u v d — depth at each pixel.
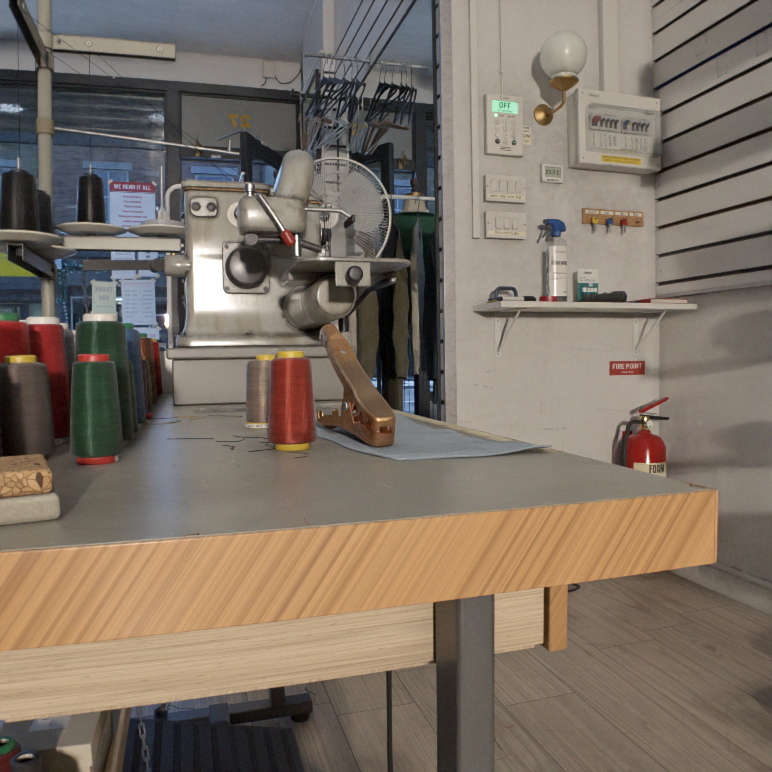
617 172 2.335
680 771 1.225
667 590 2.189
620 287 2.356
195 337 1.063
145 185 4.356
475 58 2.150
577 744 1.328
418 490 0.365
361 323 2.784
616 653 1.736
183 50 4.337
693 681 1.570
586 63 2.283
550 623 0.460
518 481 0.386
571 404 2.318
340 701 1.520
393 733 1.385
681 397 2.311
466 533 0.311
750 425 2.019
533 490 0.360
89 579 0.265
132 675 0.380
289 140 4.612
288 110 4.601
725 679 1.573
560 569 0.327
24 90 4.226
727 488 2.115
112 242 1.292
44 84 1.244
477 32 2.163
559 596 0.460
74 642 0.264
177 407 1.001
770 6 1.855
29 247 1.092
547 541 0.324
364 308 2.760
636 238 2.368
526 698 1.518
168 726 1.155
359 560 0.297
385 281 0.937
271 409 0.525
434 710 1.475
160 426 0.725
